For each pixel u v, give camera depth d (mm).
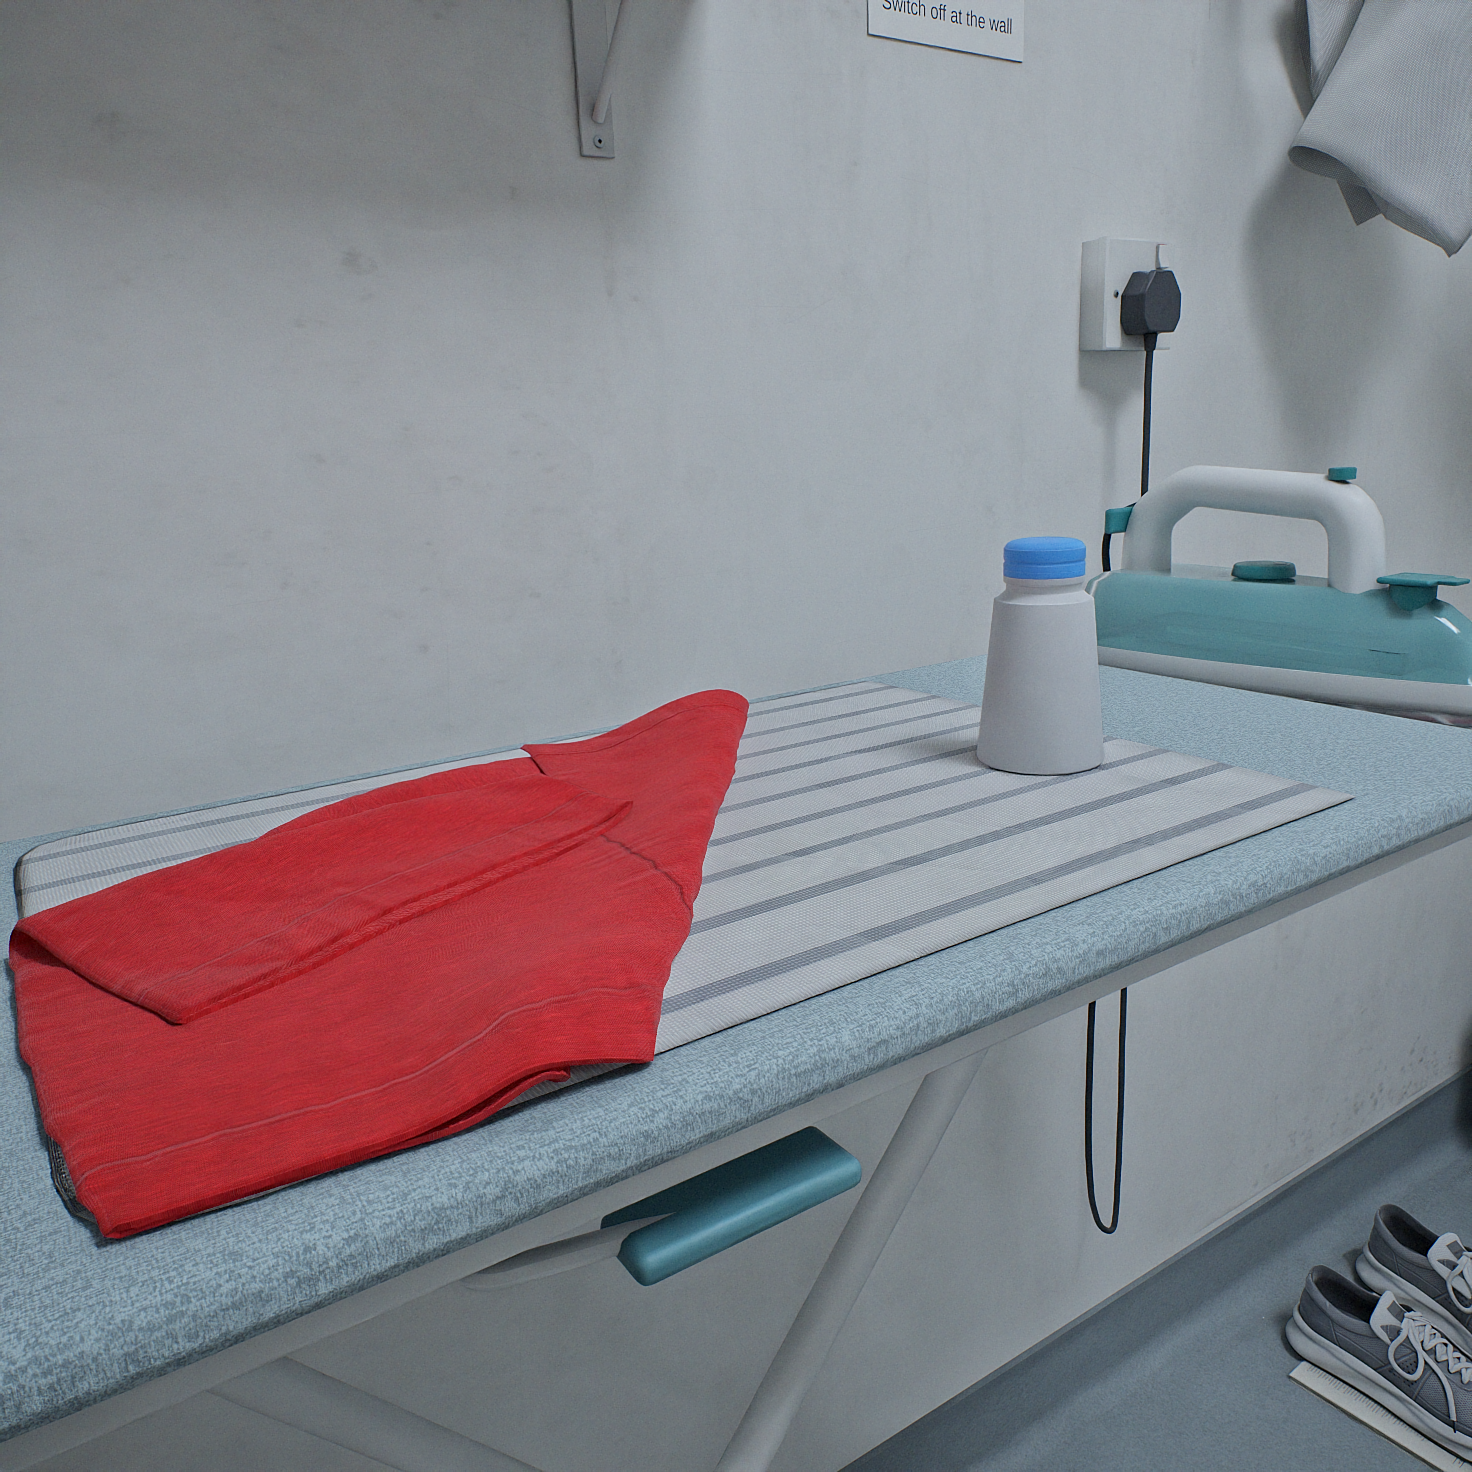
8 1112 309
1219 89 994
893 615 904
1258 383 1101
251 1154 276
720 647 821
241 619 642
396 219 647
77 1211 265
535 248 693
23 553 580
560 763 578
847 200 808
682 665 806
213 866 427
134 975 366
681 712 621
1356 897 1394
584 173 701
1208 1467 1180
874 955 375
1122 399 1001
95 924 392
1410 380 1244
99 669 608
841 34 780
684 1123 305
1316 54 1025
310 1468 765
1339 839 468
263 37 595
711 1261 928
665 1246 324
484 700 730
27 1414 228
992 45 850
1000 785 540
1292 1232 1460
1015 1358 1183
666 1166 316
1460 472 1339
